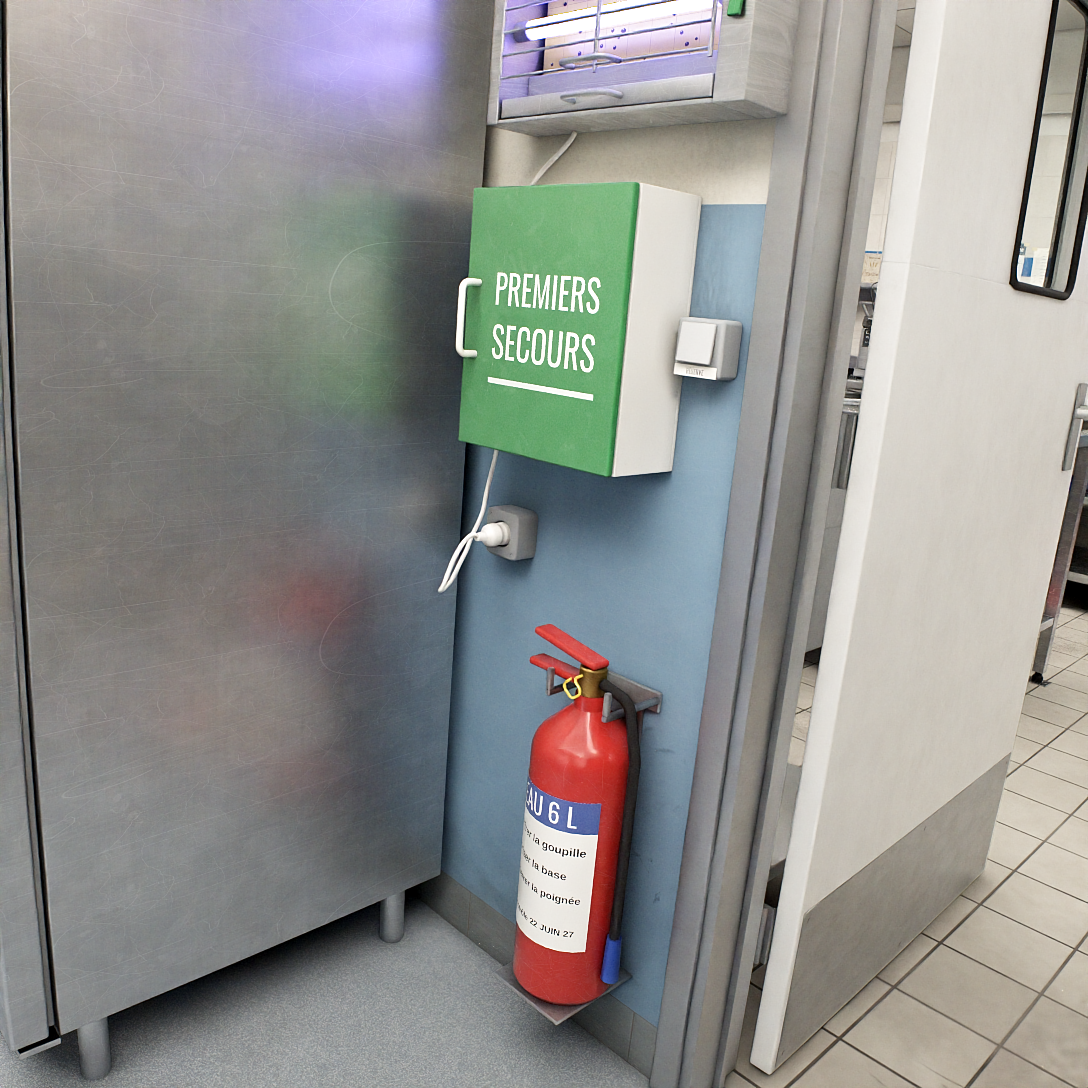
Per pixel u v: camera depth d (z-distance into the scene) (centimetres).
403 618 154.6
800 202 111.4
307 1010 155.8
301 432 133.9
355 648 149.3
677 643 133.6
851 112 110.9
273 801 144.9
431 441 150.3
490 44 140.5
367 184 132.0
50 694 117.5
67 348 109.7
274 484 132.9
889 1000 168.7
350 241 132.3
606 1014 152.7
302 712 145.0
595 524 142.3
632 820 131.4
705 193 121.7
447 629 161.9
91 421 113.6
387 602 151.6
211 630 131.2
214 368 122.9
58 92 102.5
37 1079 136.0
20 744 116.4
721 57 106.2
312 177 126.0
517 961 141.8
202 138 114.8
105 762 124.6
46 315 107.2
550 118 126.1
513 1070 147.0
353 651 149.1
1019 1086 149.7
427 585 156.6
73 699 119.7
